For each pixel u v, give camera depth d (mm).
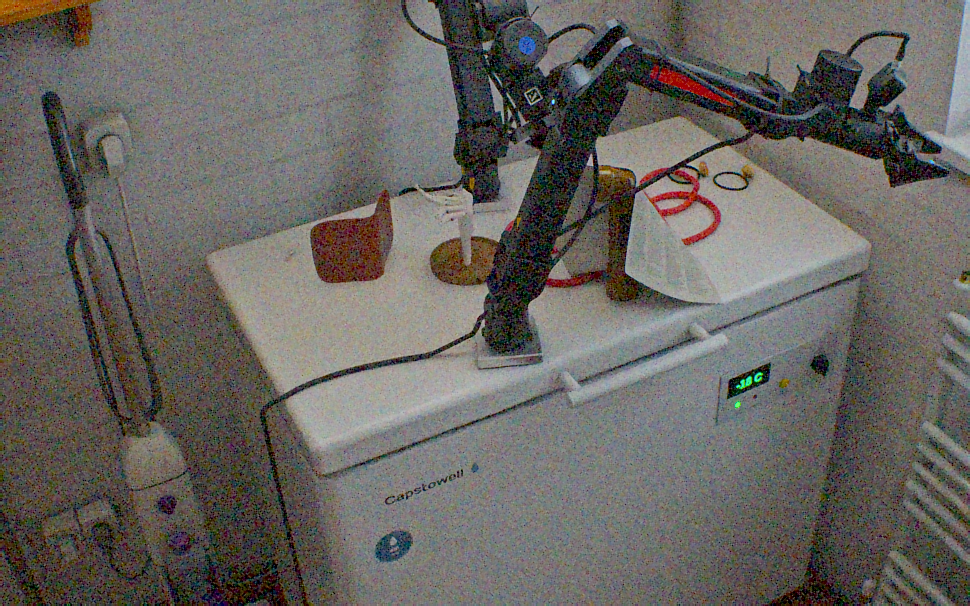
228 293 1730
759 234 1787
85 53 1670
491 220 1860
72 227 1804
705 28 2090
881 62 1691
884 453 1975
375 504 1532
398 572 1623
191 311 1992
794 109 1404
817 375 1858
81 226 1617
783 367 1801
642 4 2110
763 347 1755
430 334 1614
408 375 1541
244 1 1751
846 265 1747
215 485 2213
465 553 1670
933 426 1698
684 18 2142
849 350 1988
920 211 1714
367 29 1877
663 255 1612
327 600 1728
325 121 1929
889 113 1495
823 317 1791
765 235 1784
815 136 1446
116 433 2043
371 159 2010
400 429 1478
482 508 1636
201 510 2164
